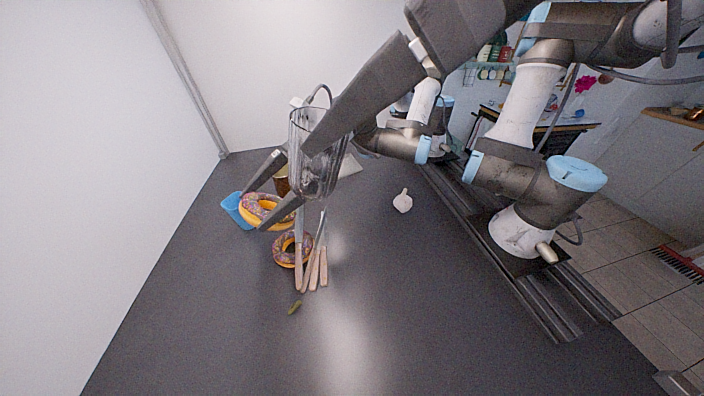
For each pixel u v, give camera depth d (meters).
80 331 0.266
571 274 0.357
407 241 0.477
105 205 0.337
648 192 1.503
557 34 0.234
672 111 1.357
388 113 0.907
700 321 0.961
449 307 0.355
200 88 0.658
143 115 0.448
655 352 0.874
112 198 0.352
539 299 0.320
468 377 0.273
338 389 0.268
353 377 0.279
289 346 0.311
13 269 0.211
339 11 0.603
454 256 0.440
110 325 0.309
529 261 0.373
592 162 1.871
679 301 1.054
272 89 0.725
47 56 0.268
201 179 0.663
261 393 0.263
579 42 0.230
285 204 0.280
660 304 1.050
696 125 1.201
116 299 0.328
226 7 0.530
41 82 0.260
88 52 0.330
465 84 1.548
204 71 0.627
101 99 0.349
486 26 0.076
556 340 0.289
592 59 0.238
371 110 0.116
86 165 0.313
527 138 0.302
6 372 0.190
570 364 0.275
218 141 0.782
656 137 1.413
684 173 1.295
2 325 0.194
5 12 0.224
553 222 0.320
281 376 0.279
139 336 0.312
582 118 1.564
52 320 0.238
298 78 0.720
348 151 0.828
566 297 0.352
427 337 0.319
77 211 0.291
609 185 1.769
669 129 1.338
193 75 0.626
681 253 1.208
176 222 0.516
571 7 0.222
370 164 0.746
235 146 0.844
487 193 0.559
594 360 0.275
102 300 0.305
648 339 0.920
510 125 0.307
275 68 0.678
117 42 0.391
